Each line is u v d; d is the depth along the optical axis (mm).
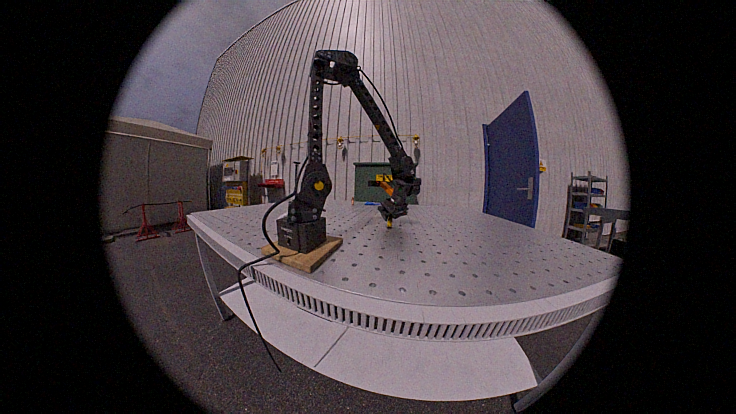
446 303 145
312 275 212
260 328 435
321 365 334
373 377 299
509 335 90
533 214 723
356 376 303
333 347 425
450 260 262
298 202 263
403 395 223
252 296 624
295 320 541
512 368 181
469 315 118
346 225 550
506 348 275
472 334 106
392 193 484
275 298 664
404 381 275
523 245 270
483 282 171
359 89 341
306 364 327
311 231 276
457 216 757
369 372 320
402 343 448
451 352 357
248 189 2218
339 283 199
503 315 100
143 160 936
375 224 581
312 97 276
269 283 199
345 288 187
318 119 318
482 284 167
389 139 413
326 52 254
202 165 2313
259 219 531
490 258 243
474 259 251
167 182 1493
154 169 1187
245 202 2188
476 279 183
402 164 439
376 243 375
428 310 141
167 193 1504
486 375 207
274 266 223
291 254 248
